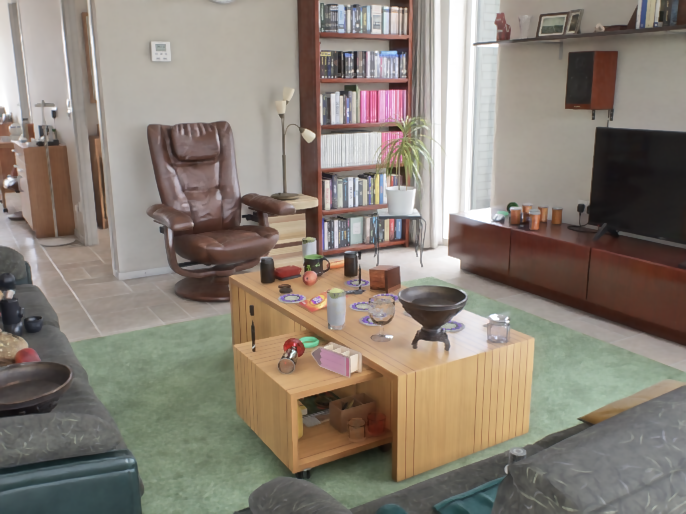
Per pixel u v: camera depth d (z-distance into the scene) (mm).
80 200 5462
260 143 4868
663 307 3312
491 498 1444
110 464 1440
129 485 1473
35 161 5699
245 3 4601
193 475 2235
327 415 2459
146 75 4368
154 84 4405
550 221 4358
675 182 3446
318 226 4947
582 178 4181
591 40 3993
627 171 3680
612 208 3795
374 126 5015
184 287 4223
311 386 2137
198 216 4321
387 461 2315
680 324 3245
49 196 5811
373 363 2224
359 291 2934
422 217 5274
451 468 2272
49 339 2393
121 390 2879
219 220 4424
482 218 4474
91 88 6237
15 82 8700
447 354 2277
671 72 3588
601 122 4008
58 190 5838
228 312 3885
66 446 1389
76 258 5139
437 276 4579
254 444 2431
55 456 1392
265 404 2280
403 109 5150
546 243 3915
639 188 3630
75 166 5529
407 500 1447
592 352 3239
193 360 3184
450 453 2309
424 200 5240
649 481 642
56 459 1417
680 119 3578
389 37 4923
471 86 5206
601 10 3908
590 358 3158
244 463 2307
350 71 4840
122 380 2965
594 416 1663
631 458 664
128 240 4529
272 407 2228
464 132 5314
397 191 4694
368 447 2288
